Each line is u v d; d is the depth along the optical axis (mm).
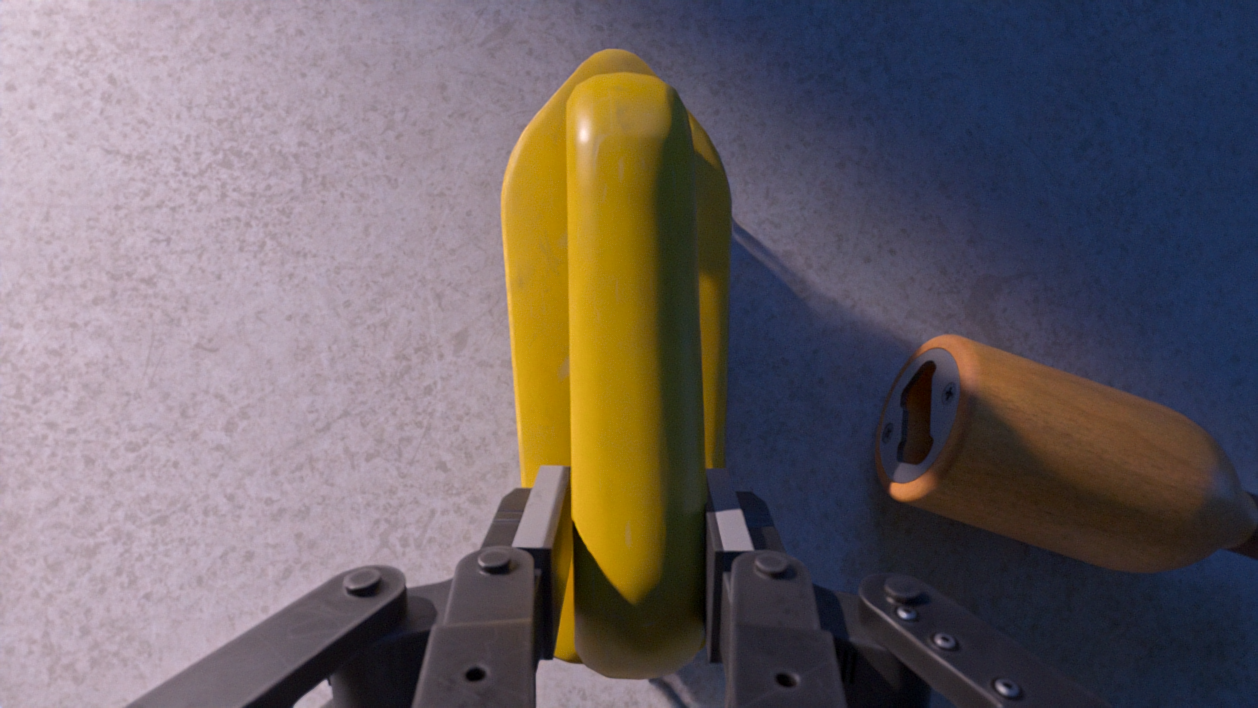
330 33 213
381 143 210
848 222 220
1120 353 223
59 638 187
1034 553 213
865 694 96
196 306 200
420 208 209
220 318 200
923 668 87
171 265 201
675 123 133
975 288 221
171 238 202
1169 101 235
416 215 209
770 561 103
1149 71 235
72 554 190
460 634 80
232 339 200
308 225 205
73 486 192
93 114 204
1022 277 223
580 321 126
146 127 205
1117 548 174
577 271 128
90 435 194
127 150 204
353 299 204
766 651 78
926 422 200
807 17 227
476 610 92
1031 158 228
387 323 204
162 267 201
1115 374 222
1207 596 216
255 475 196
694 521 123
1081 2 236
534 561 111
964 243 223
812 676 74
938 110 227
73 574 189
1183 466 168
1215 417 223
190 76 208
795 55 225
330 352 202
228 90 208
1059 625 211
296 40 212
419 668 97
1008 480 167
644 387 123
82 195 201
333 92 211
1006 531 180
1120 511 167
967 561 211
